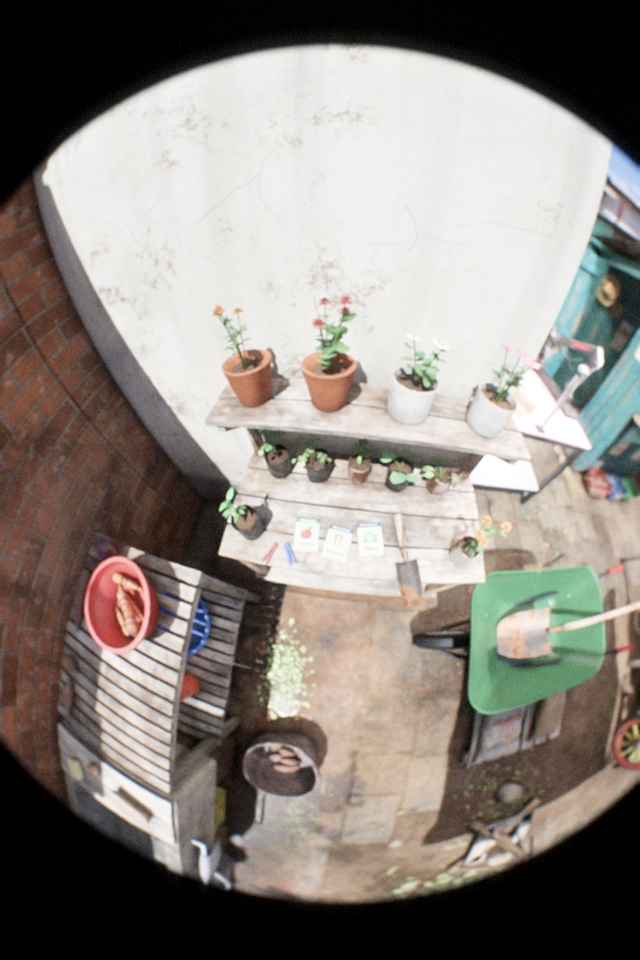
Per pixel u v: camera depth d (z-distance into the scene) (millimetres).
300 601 1254
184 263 382
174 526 1254
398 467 791
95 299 403
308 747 696
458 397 661
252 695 929
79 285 342
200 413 851
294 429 561
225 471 1208
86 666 374
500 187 183
